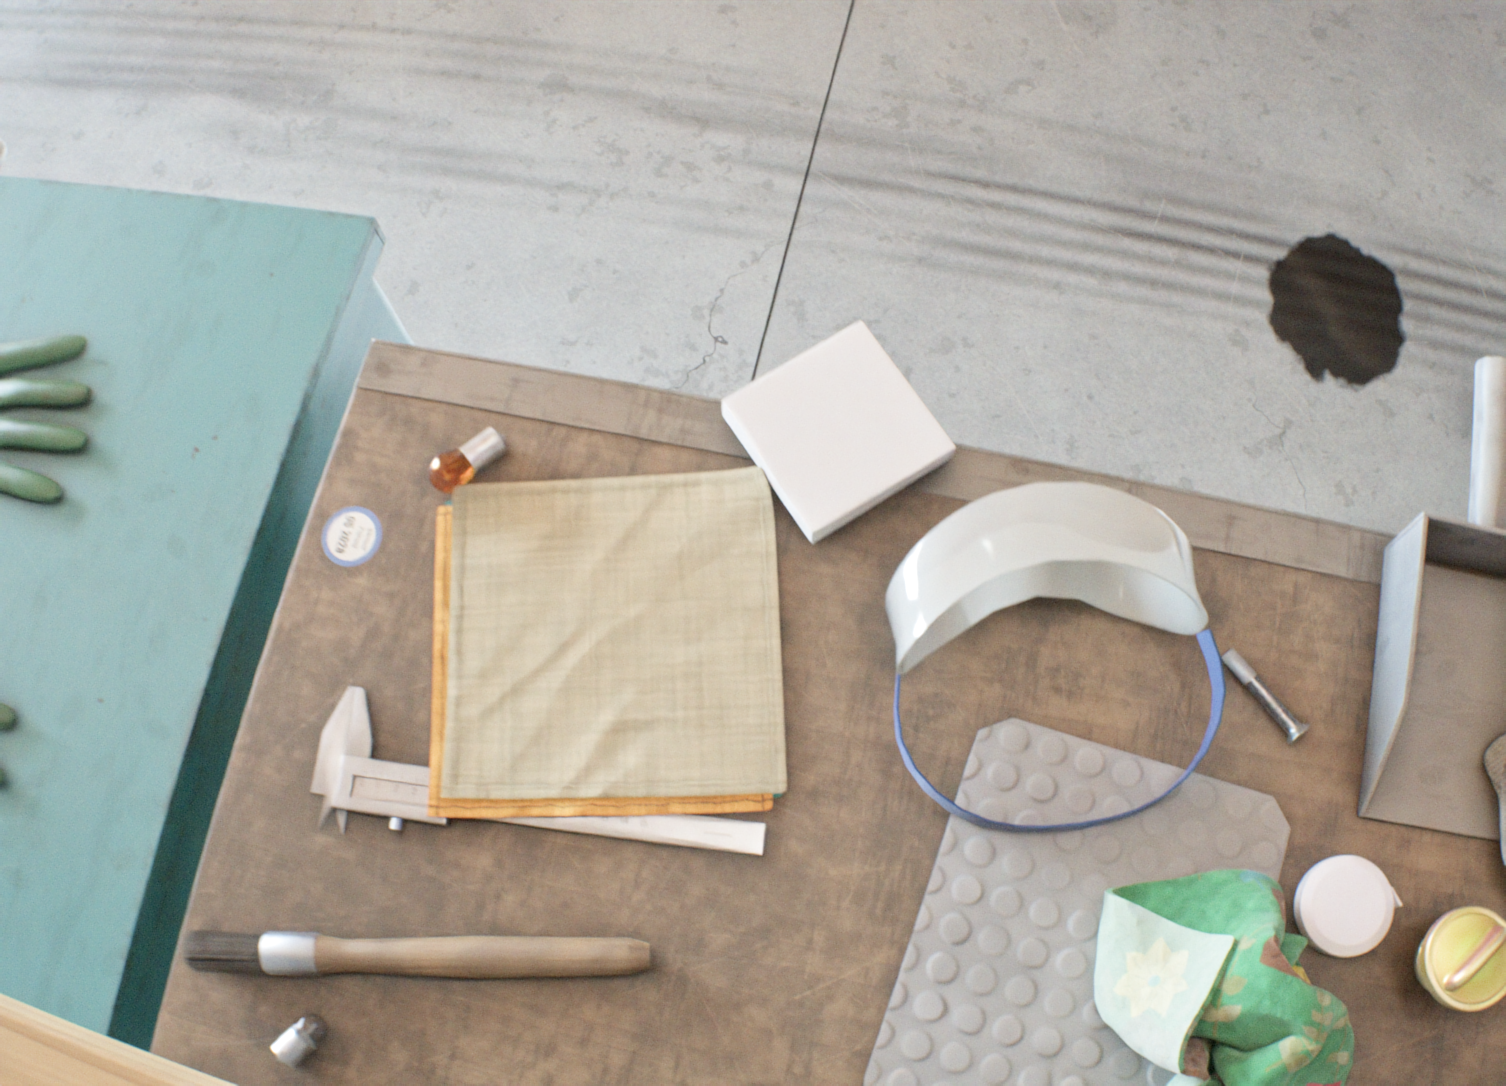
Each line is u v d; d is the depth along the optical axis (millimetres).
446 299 1823
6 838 714
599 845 677
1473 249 1769
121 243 844
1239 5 1928
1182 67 1891
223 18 2036
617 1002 650
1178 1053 564
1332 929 627
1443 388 1701
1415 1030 619
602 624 711
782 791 678
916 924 651
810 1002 646
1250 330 1742
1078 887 652
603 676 702
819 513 703
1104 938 629
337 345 823
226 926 671
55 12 2081
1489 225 1781
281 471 784
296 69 1983
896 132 1872
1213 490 1672
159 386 805
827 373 729
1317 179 1817
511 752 690
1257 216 1800
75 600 761
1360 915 629
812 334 1772
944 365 1748
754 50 1935
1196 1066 573
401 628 720
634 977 654
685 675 700
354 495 747
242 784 696
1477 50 1888
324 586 730
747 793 678
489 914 668
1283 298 1755
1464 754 660
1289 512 712
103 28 2055
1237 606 698
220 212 845
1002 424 1716
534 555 726
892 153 1861
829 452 714
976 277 1788
